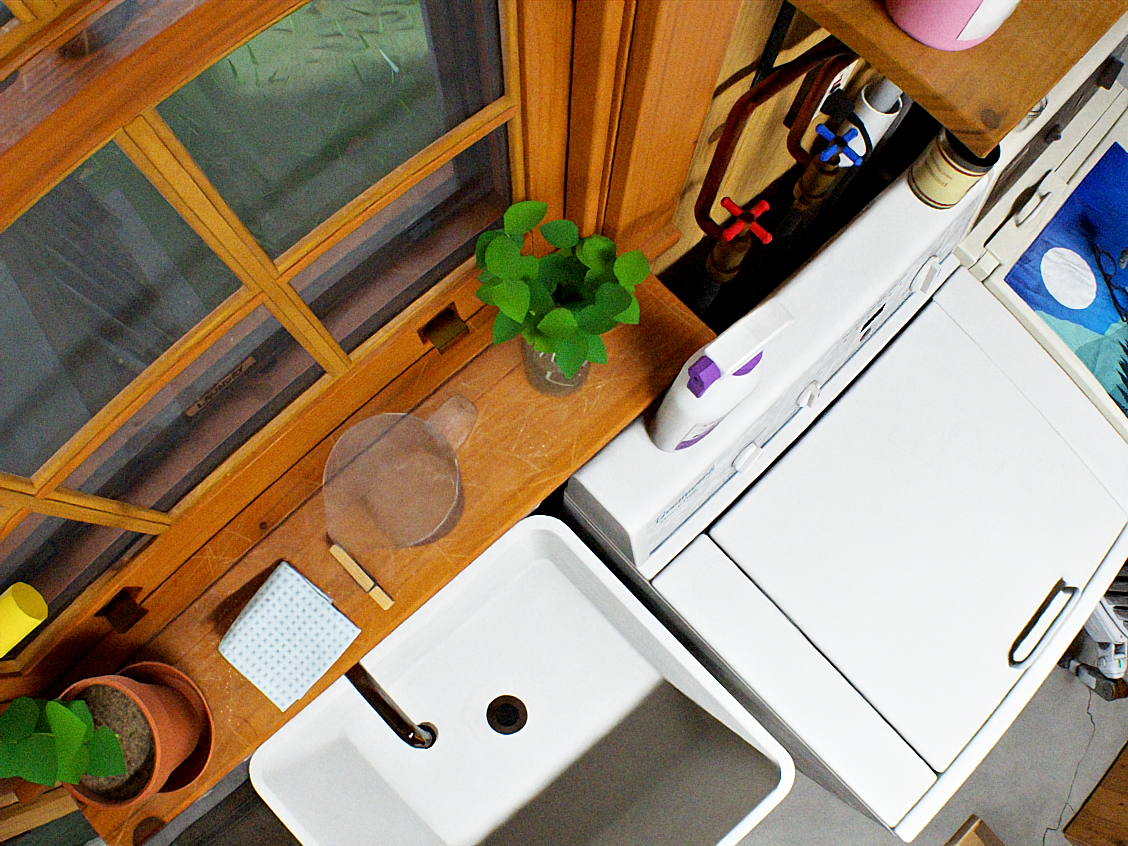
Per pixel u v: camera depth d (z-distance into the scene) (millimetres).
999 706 791
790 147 687
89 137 217
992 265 945
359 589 577
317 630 559
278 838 1513
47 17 206
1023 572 828
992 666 797
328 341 497
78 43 206
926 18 356
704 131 588
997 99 371
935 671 795
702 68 434
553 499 1755
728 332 443
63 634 496
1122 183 1004
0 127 196
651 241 666
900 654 799
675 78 419
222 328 384
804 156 686
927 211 773
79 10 210
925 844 1553
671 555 827
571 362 460
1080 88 884
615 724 1119
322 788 895
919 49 377
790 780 812
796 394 776
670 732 1118
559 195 571
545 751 1104
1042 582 826
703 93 470
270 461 563
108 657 551
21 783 512
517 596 1168
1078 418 890
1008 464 865
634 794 1090
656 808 1014
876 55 383
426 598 581
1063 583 826
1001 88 373
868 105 760
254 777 790
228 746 538
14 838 623
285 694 546
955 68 375
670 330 644
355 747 1089
